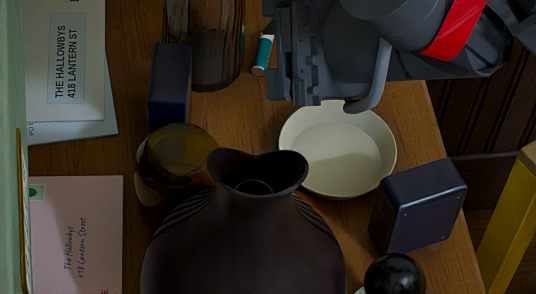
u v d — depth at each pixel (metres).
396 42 0.679
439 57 0.691
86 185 1.035
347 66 0.750
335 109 1.091
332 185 1.054
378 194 0.972
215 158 0.789
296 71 0.740
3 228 0.467
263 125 1.091
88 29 1.139
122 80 1.112
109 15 1.159
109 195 1.031
